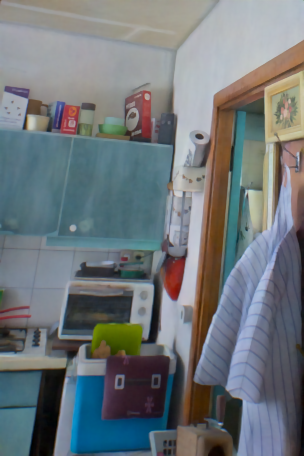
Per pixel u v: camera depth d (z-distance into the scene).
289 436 1.243
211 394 2.112
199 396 2.079
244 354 1.227
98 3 2.896
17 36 3.340
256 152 4.502
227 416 3.485
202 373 1.417
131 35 3.430
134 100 3.361
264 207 1.716
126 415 2.090
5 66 3.274
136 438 2.137
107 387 2.113
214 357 1.438
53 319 3.048
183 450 1.565
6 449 2.359
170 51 3.669
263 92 1.938
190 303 2.334
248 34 2.160
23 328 2.817
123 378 2.137
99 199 2.963
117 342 2.339
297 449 1.254
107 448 2.100
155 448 1.596
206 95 2.666
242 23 2.267
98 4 2.912
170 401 2.387
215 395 2.110
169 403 2.214
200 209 2.427
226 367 1.462
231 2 2.495
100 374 2.142
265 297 1.275
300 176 1.569
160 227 3.044
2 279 3.005
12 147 2.869
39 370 2.476
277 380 1.284
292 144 1.664
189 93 3.059
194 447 1.487
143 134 3.220
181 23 3.125
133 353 2.349
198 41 3.054
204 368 1.422
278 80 1.763
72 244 2.899
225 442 1.477
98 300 3.057
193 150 2.358
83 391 2.116
